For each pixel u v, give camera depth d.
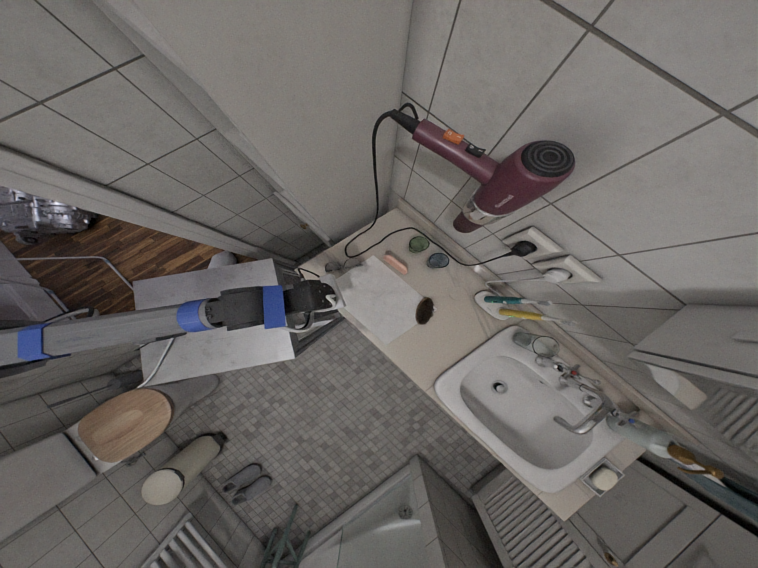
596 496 0.933
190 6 0.150
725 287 0.233
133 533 0.953
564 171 0.204
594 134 0.209
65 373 1.066
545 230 0.346
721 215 0.192
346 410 1.360
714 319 0.238
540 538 0.916
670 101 0.163
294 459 1.311
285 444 1.324
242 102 0.219
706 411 0.233
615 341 0.447
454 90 0.271
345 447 1.325
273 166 0.314
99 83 0.337
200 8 0.153
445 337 0.613
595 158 0.224
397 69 0.290
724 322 0.229
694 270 0.241
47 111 0.331
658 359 0.236
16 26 0.262
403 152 0.448
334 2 0.192
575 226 0.302
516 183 0.221
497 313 0.606
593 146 0.217
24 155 0.355
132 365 1.392
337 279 0.637
